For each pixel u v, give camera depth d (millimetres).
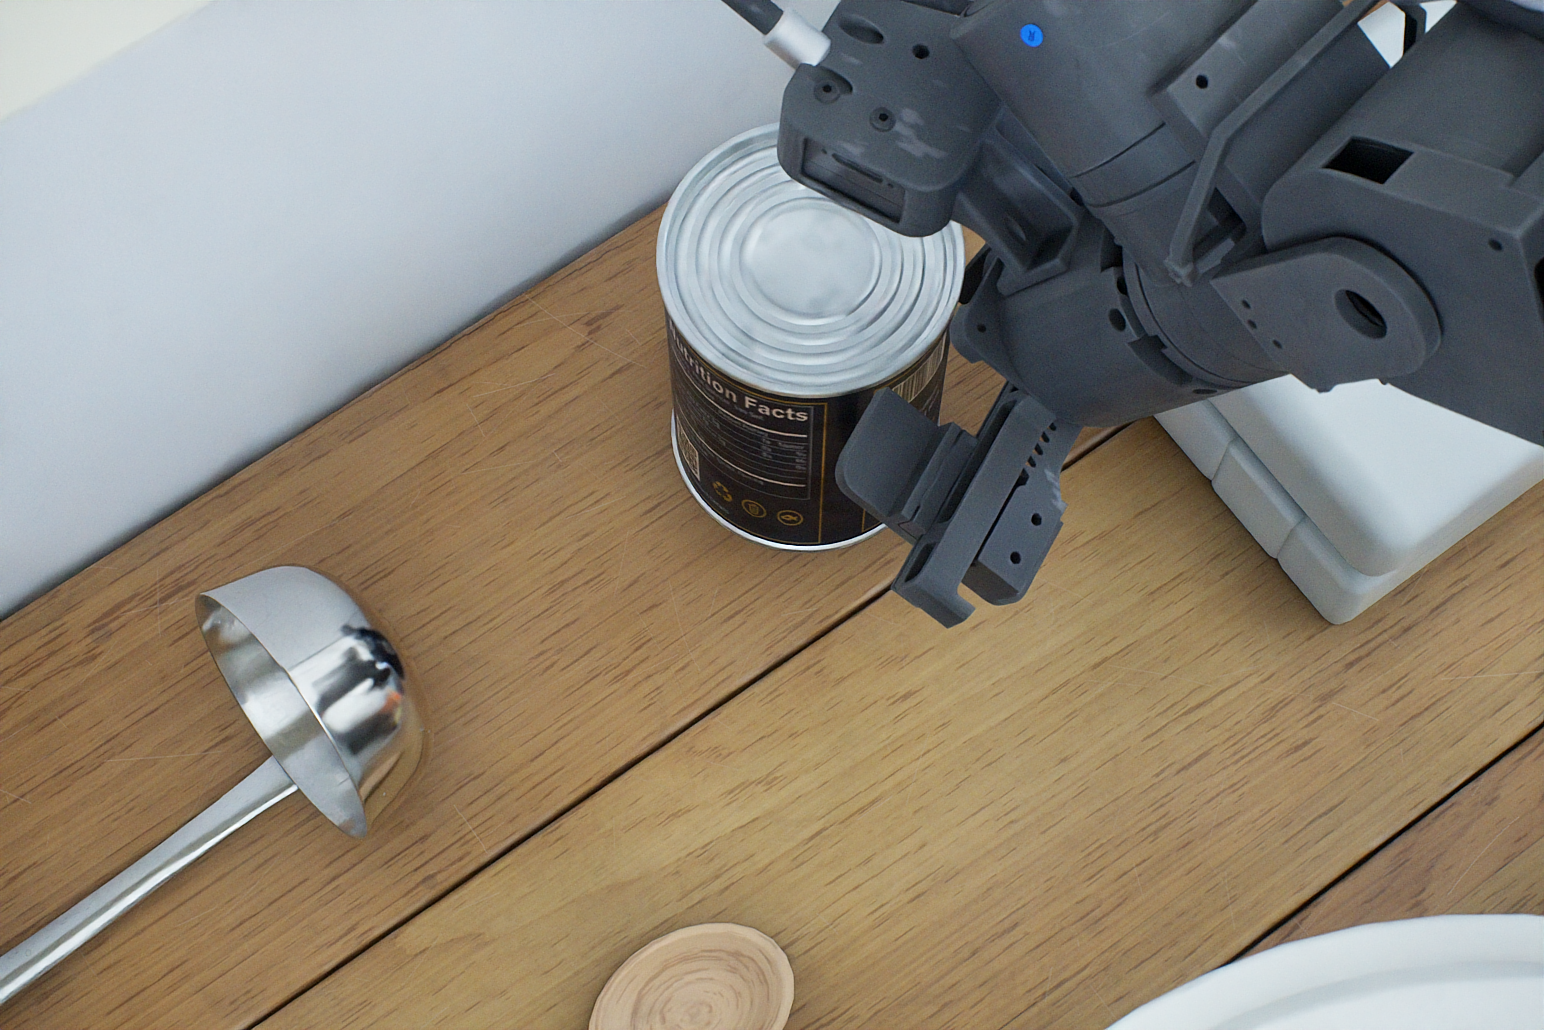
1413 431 729
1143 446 816
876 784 774
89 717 781
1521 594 798
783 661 794
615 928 757
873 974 752
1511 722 782
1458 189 471
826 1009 748
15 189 634
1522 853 766
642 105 801
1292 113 537
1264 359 576
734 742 779
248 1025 747
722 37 799
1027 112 560
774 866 764
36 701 783
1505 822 770
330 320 786
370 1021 746
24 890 760
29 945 746
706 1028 741
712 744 779
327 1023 746
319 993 750
